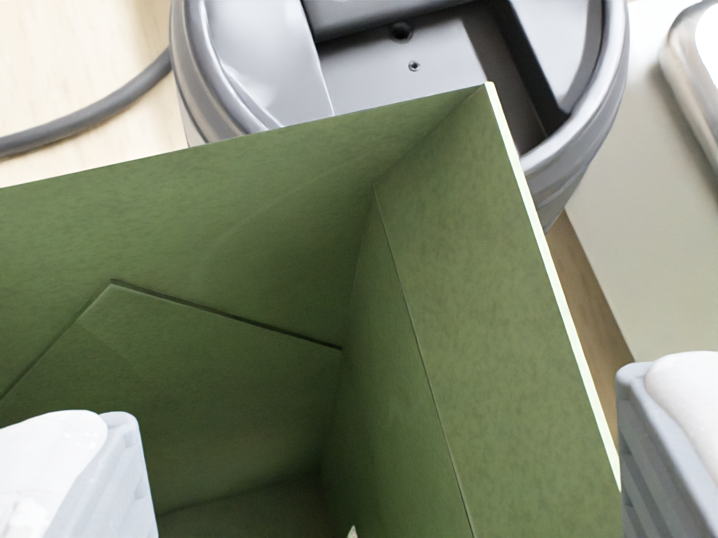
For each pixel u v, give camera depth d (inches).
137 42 15.94
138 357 7.90
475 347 5.59
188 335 7.73
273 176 5.80
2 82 15.62
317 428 11.63
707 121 12.37
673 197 13.10
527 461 5.33
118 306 6.87
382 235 6.25
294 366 9.18
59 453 3.41
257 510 13.98
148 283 6.74
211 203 5.91
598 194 13.94
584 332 15.00
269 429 11.09
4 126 15.42
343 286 7.73
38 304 6.58
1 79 15.63
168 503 13.34
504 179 5.36
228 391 9.37
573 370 5.05
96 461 3.45
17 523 3.08
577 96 8.55
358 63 9.00
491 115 5.41
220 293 7.22
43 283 6.31
